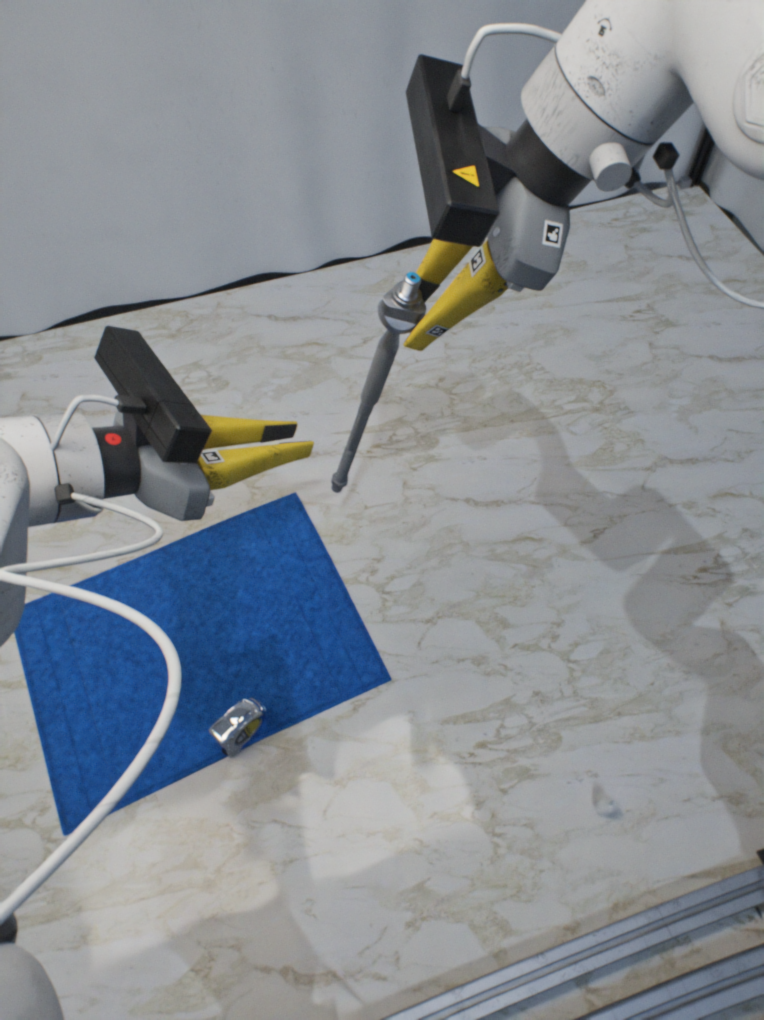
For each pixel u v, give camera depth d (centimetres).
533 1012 75.8
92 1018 76.6
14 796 87.9
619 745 89.7
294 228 128.8
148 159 111.6
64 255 121.8
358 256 138.9
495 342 126.5
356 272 136.7
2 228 113.7
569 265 136.6
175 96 105.7
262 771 88.8
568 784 87.4
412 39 110.8
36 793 88.0
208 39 101.9
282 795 87.3
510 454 113.6
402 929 79.8
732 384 120.3
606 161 37.7
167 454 46.8
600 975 77.4
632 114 36.8
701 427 115.7
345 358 125.1
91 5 94.3
